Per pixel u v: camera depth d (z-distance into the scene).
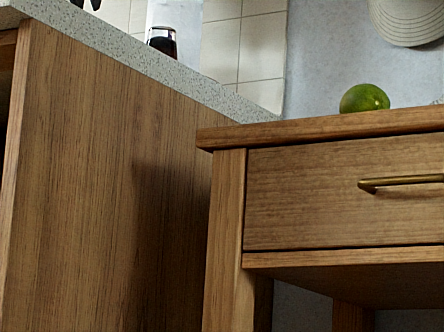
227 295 1.440
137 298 1.565
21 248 1.387
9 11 1.419
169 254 1.631
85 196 1.491
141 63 1.609
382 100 1.452
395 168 1.370
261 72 1.949
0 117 1.859
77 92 1.492
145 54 1.618
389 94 1.834
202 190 1.710
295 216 1.421
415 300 1.607
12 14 1.427
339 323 1.720
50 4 1.461
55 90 1.457
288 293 1.844
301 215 1.417
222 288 1.446
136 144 1.586
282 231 1.425
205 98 1.733
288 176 1.438
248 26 1.982
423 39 1.801
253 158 1.468
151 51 1.630
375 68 1.856
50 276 1.426
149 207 1.601
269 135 1.447
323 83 1.897
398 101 1.824
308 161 1.428
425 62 1.816
